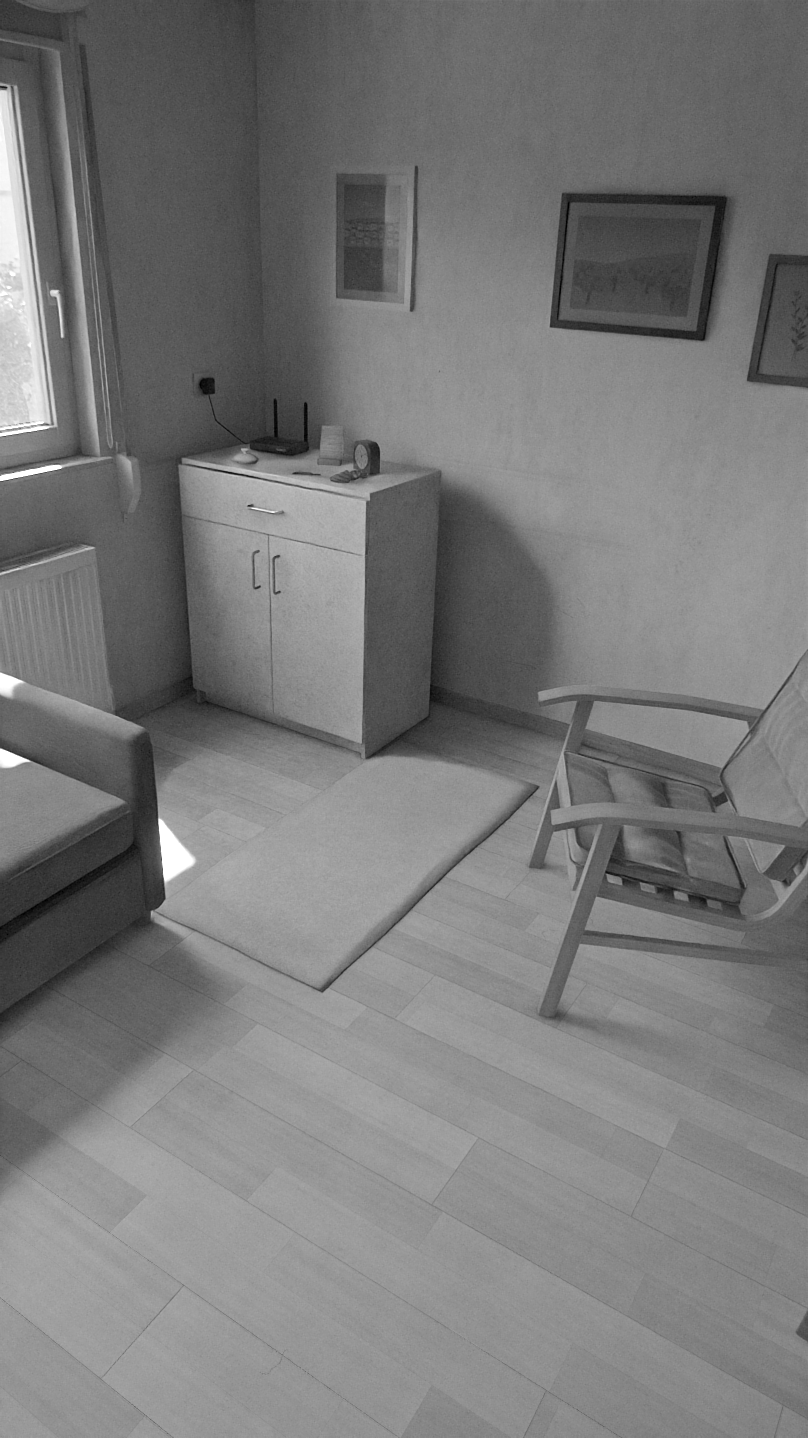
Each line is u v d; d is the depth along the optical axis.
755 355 2.897
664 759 3.549
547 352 3.245
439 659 3.928
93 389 3.207
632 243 2.971
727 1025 2.405
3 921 2.169
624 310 3.053
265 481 3.303
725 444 3.052
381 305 3.480
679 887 2.330
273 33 3.349
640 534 3.301
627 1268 1.828
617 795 2.584
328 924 2.690
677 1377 1.656
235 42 3.321
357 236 3.439
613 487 3.292
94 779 2.507
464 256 3.276
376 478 3.306
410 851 3.019
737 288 2.876
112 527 3.430
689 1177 2.011
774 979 2.561
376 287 3.471
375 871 2.919
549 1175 2.003
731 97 2.713
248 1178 1.972
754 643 3.229
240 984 2.473
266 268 3.698
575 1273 1.816
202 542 3.556
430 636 3.718
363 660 3.356
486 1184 1.979
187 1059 2.245
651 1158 2.049
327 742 3.648
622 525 3.323
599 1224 1.908
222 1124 2.087
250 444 3.624
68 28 2.769
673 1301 1.775
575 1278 1.807
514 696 3.802
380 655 3.441
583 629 3.541
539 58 2.935
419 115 3.186
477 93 3.066
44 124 2.911
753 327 2.891
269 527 3.363
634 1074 2.253
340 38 3.232
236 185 3.494
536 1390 1.630
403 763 3.515
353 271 3.496
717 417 3.036
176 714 3.810
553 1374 1.654
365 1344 1.687
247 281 3.665
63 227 3.026
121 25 2.943
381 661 3.458
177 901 2.757
